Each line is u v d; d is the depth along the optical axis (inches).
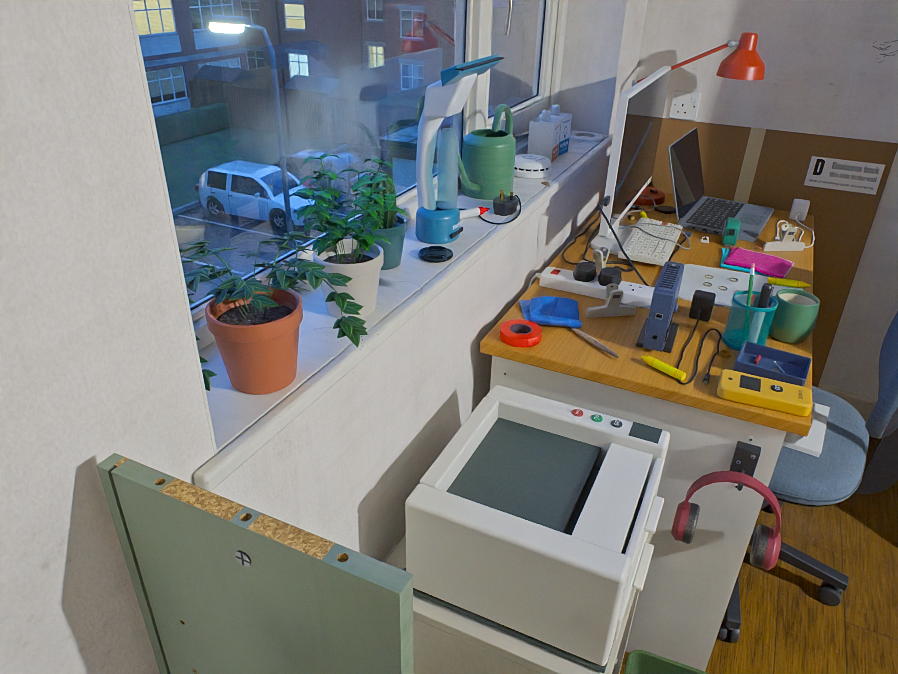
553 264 66.13
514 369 53.18
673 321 56.16
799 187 83.86
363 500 41.98
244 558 19.75
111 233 20.82
